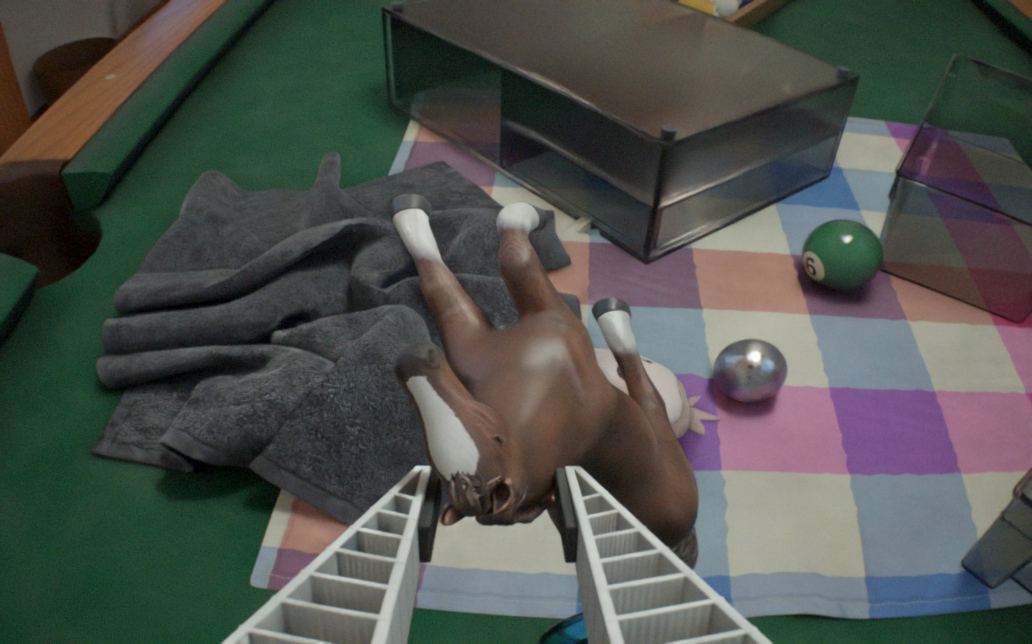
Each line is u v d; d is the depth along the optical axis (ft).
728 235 2.051
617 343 0.820
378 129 2.431
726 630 0.342
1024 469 1.479
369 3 3.262
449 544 1.378
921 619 1.241
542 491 0.551
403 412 1.413
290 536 1.379
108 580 1.287
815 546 1.368
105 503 1.412
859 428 1.575
